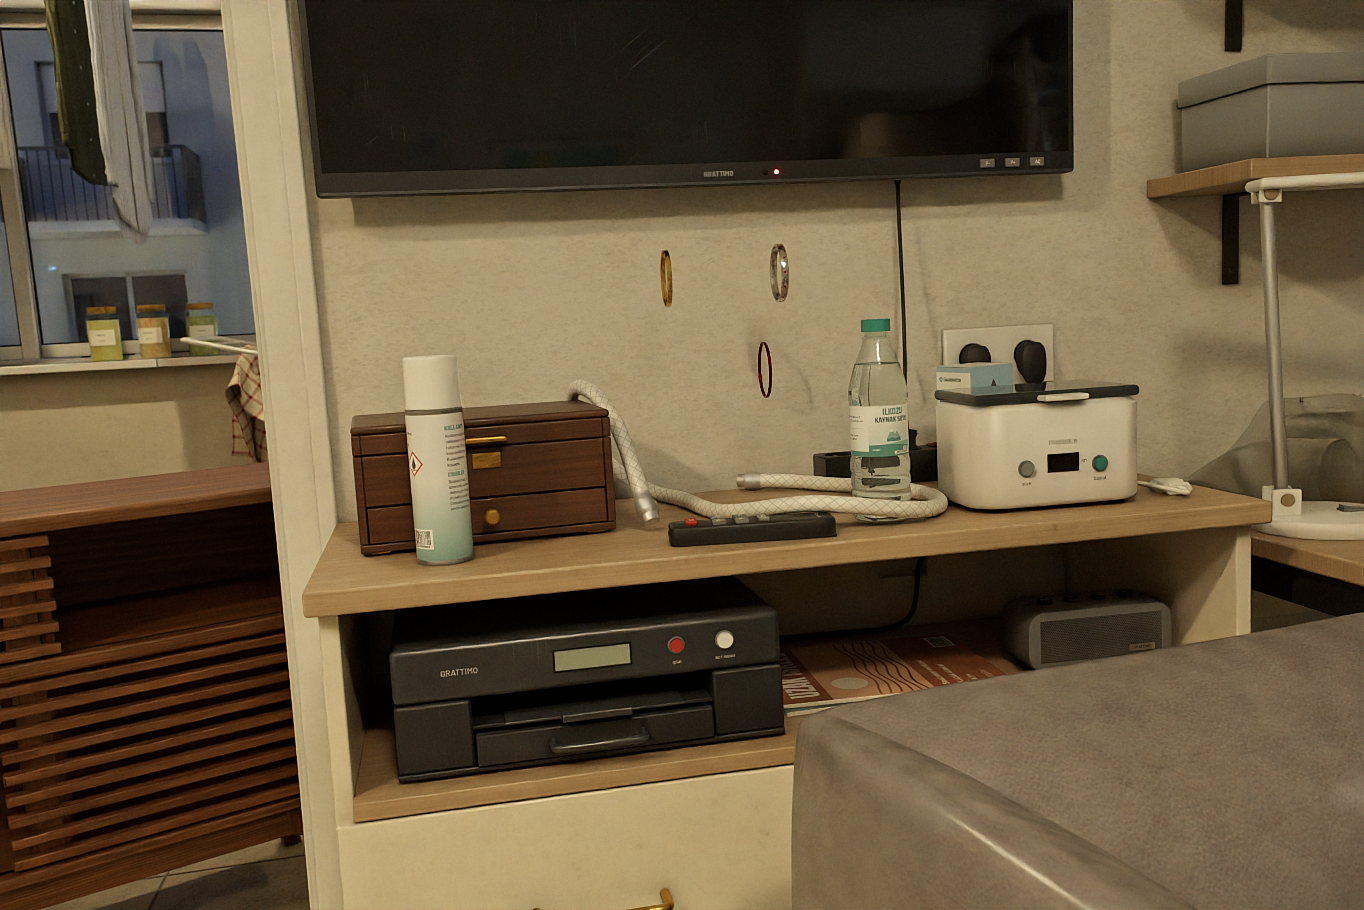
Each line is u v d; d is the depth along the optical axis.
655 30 1.469
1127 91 1.667
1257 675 1.000
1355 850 0.913
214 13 3.789
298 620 1.511
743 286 1.588
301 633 1.513
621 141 1.475
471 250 1.512
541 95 1.450
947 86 1.552
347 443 1.507
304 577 1.506
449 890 1.160
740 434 1.609
